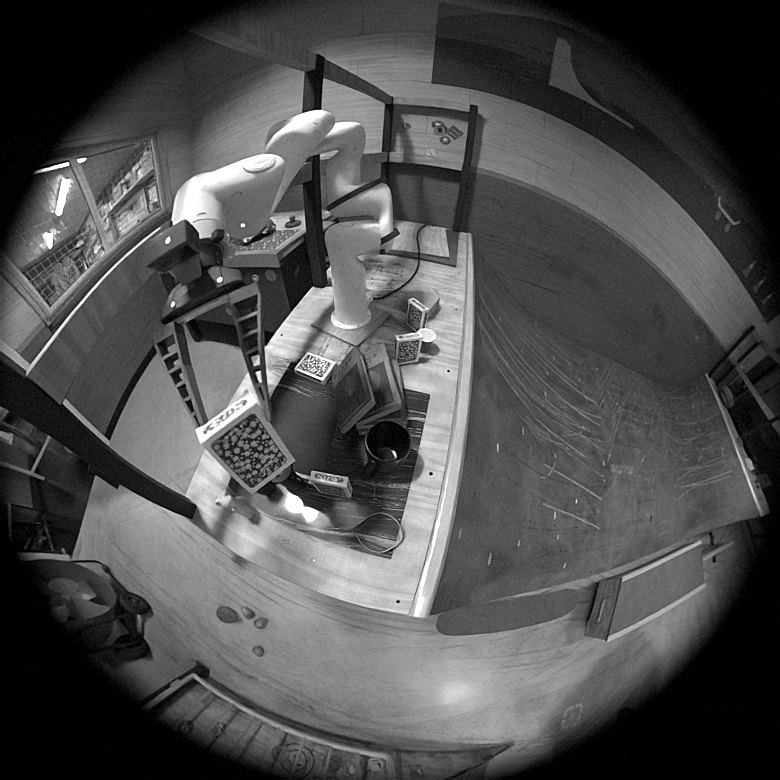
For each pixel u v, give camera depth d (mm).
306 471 507
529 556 708
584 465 1100
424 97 667
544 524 822
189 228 115
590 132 435
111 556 456
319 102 333
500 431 810
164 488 320
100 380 898
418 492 501
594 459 1135
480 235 1395
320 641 638
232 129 801
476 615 699
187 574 690
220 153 985
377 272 990
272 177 194
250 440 208
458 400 639
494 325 1097
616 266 1109
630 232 837
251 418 202
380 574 393
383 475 518
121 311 1028
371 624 737
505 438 828
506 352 1107
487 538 592
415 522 462
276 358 695
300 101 702
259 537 410
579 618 572
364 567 400
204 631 465
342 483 412
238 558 855
